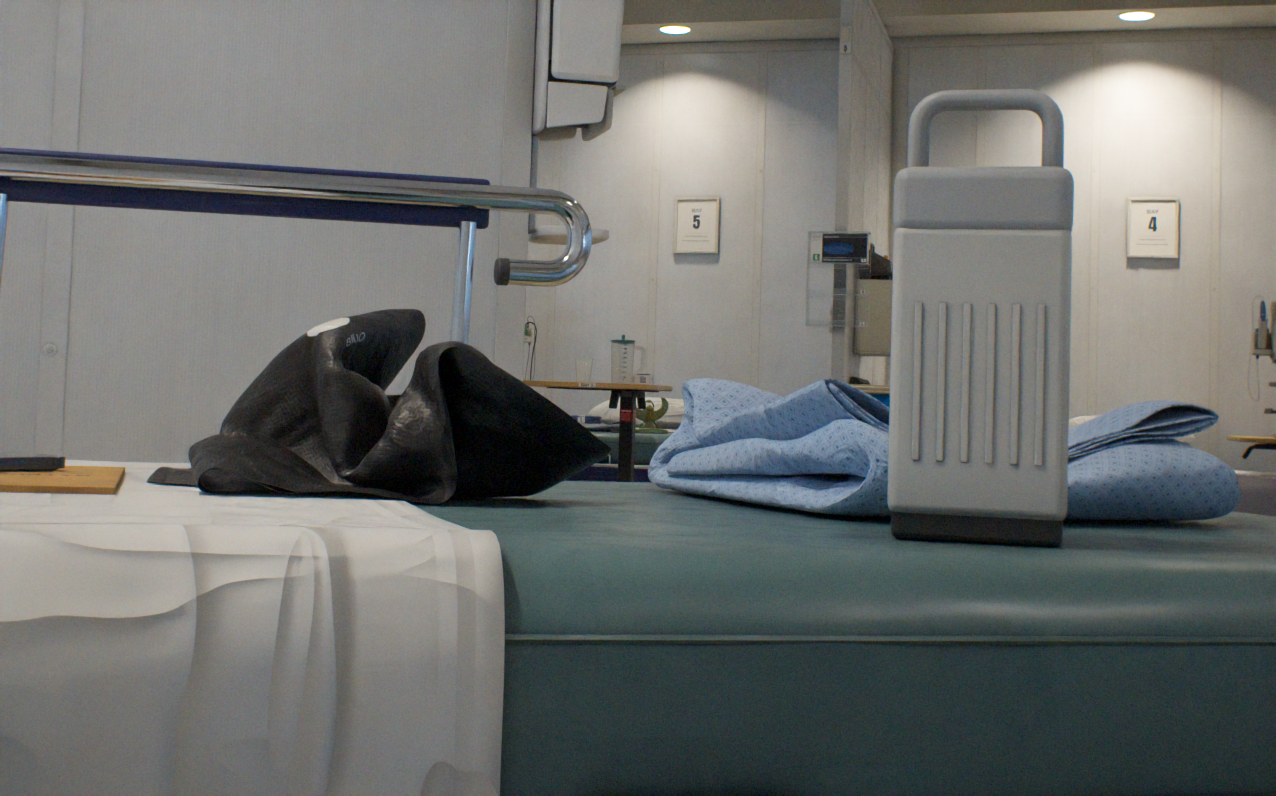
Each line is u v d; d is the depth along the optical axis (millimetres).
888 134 8926
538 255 9600
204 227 2125
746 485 1088
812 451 1008
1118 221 8699
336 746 680
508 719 701
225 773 670
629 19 9030
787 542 814
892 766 740
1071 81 8815
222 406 2119
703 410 1198
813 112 9198
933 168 863
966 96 882
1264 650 783
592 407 9447
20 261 2072
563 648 709
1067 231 843
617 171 9499
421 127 2194
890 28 8893
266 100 2151
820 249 7262
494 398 1002
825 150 9165
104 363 2088
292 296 2146
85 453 2078
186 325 2114
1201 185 8594
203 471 962
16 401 2063
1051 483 834
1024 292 844
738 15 8858
